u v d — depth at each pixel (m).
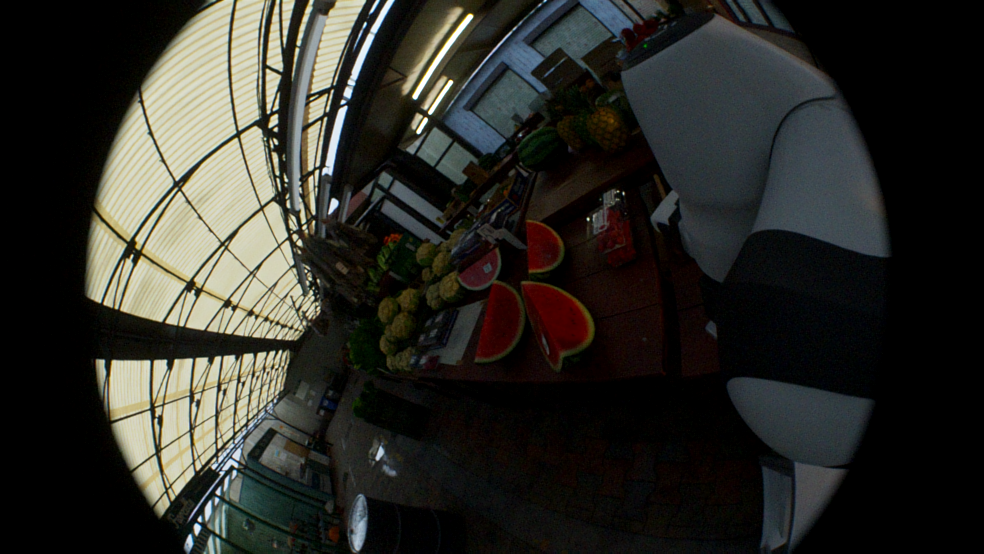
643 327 0.408
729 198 0.080
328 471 4.696
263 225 2.255
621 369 0.400
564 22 3.172
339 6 0.662
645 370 0.359
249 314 3.240
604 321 0.495
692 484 0.546
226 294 2.255
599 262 0.605
